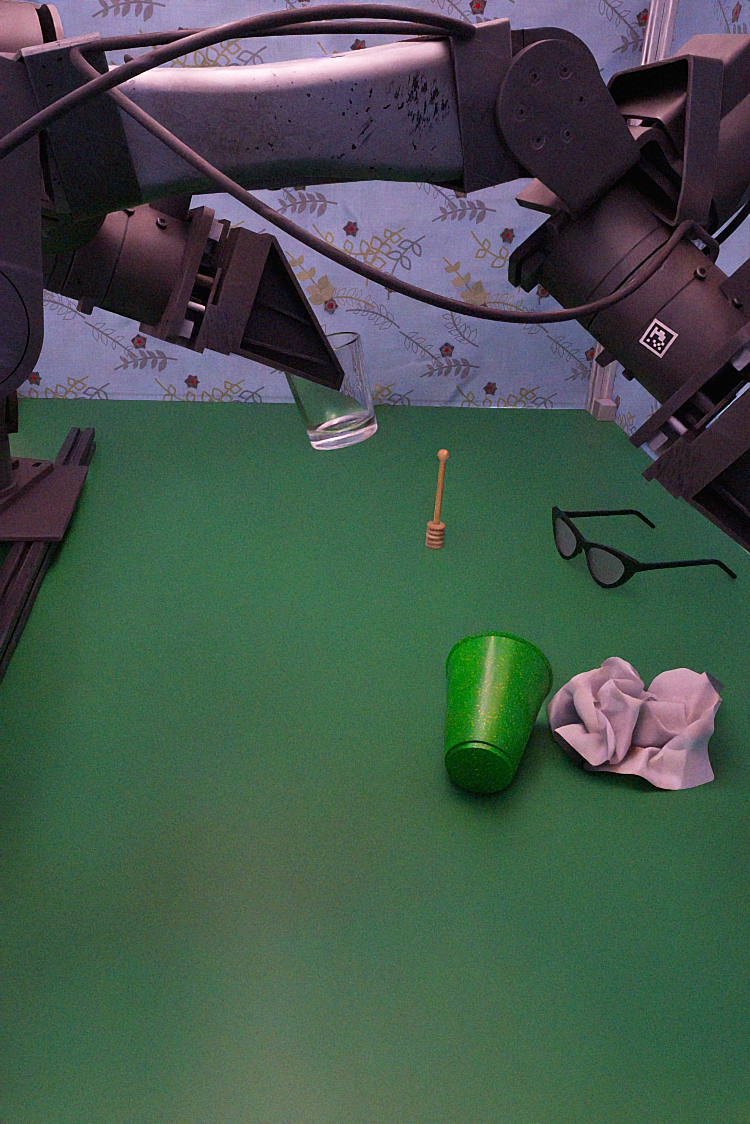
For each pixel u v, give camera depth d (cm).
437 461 130.1
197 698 78.7
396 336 146.3
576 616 94.4
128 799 67.5
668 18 128.5
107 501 112.4
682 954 58.1
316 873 62.3
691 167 43.7
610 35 131.2
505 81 39.0
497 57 38.7
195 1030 51.7
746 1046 52.8
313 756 72.9
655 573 103.7
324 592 95.8
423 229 139.8
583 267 45.5
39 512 100.0
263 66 38.4
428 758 73.4
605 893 62.2
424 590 97.4
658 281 44.4
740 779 73.3
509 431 143.0
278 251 52.8
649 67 44.0
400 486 121.5
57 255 50.9
